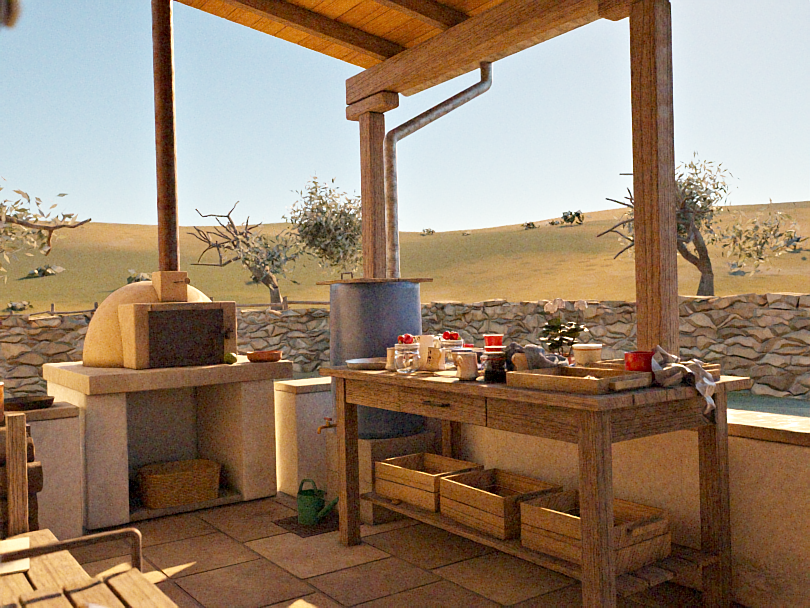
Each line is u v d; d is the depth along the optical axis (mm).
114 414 3744
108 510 3722
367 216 4597
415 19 4091
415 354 2975
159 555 3282
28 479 2178
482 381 2632
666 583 2812
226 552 3297
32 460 2236
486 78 4341
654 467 2861
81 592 1255
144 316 3795
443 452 3710
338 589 2835
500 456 3557
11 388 9510
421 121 4056
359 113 4648
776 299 7769
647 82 2943
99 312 4089
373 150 4574
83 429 3688
